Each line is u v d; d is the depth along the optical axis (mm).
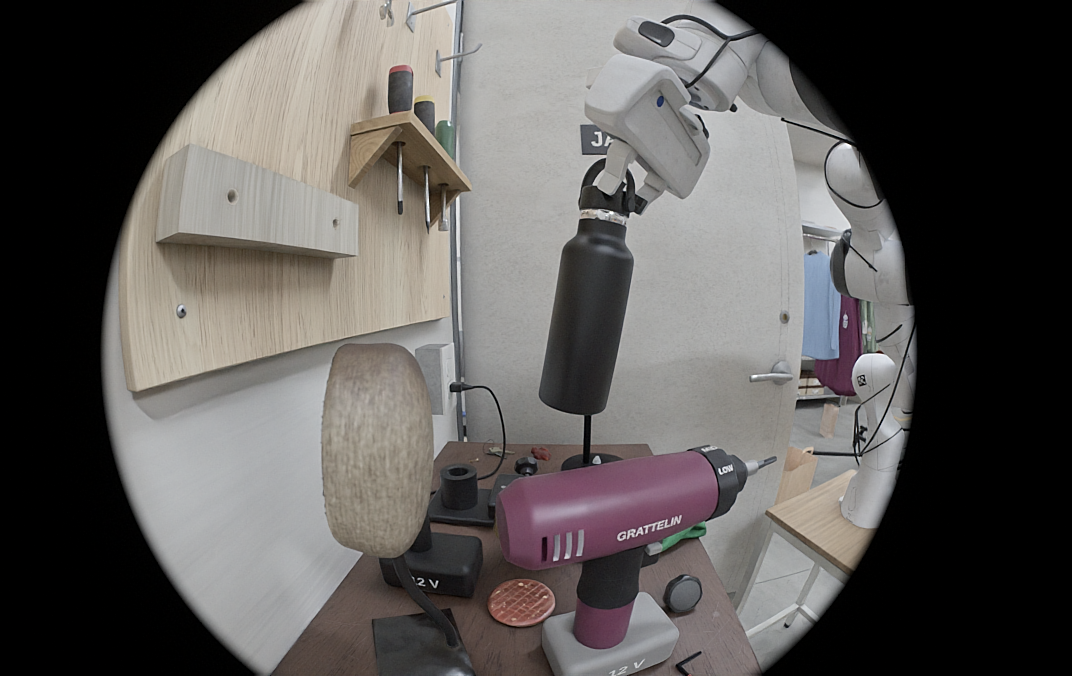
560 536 175
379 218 416
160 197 127
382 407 169
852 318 1629
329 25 236
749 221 720
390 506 170
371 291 407
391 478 167
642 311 800
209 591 162
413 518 183
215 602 163
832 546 488
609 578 202
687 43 217
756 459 801
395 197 456
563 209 793
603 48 703
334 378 171
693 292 773
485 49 749
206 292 177
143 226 120
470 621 291
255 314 225
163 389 158
